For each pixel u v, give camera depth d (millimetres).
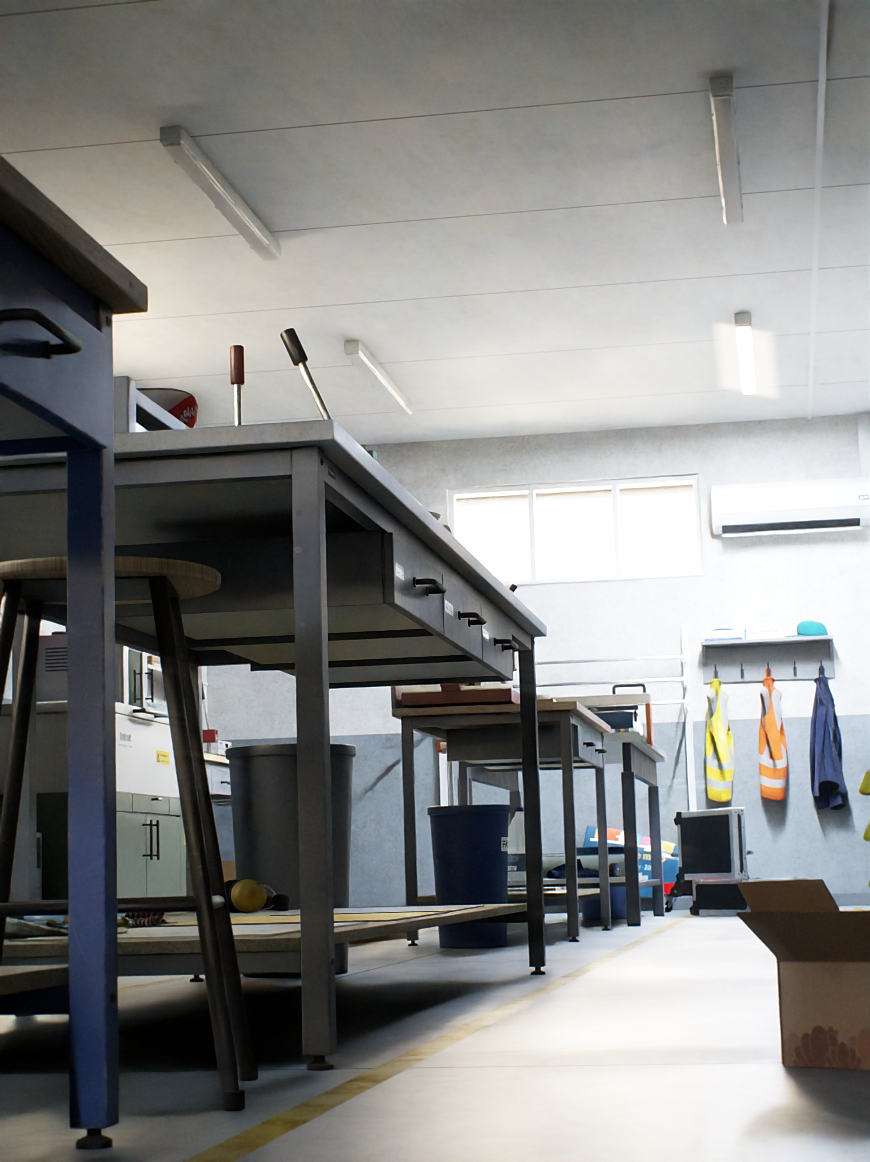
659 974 5129
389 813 13060
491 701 7774
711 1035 3235
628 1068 2740
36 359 1955
